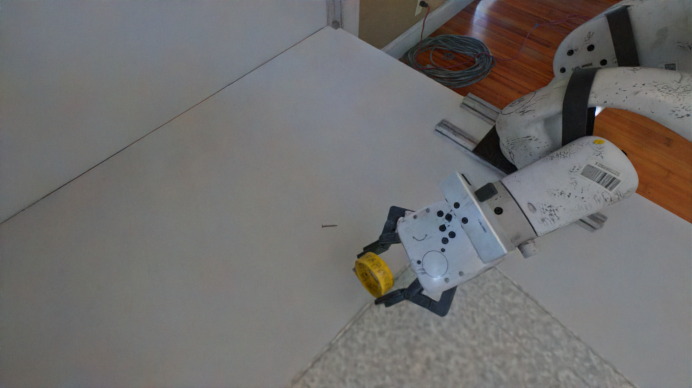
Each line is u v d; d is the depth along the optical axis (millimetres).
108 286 526
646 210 612
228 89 786
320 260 553
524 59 2211
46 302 512
